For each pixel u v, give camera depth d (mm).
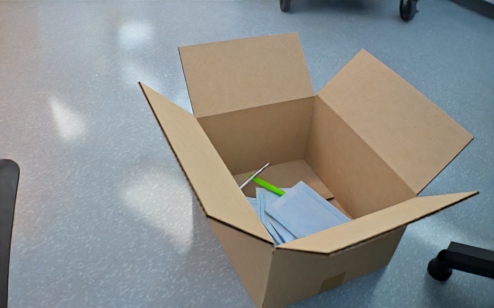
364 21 1655
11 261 692
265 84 822
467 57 1507
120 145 964
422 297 702
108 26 1460
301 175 913
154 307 662
